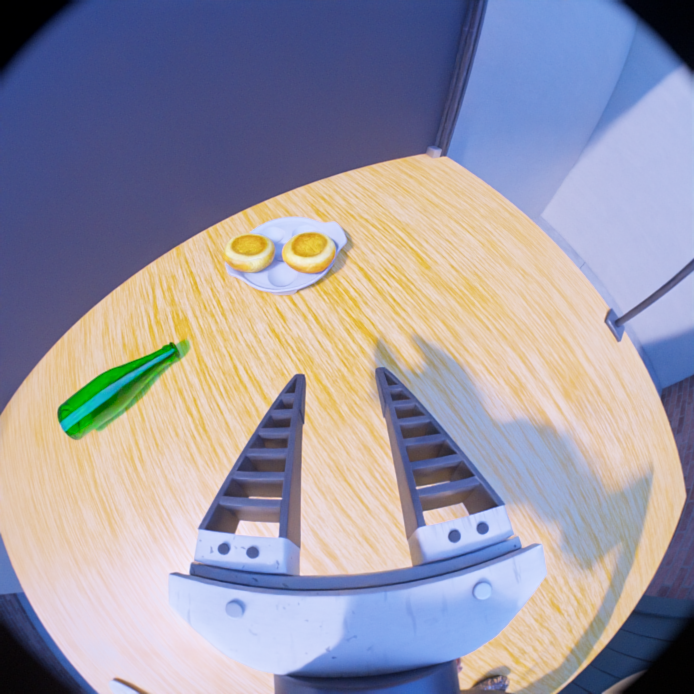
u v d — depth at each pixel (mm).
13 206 101
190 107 211
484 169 857
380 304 351
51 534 161
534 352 331
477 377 314
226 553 60
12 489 162
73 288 280
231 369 308
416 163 523
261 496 98
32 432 231
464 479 81
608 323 355
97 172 189
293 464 95
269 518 86
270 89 252
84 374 290
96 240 264
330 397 299
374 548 231
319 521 243
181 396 291
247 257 314
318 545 231
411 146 506
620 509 217
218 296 350
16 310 192
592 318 366
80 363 297
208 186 341
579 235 1623
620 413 289
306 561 222
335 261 379
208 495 245
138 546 202
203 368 307
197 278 364
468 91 460
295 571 67
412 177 491
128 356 308
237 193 388
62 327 303
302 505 249
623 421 283
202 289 355
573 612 147
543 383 312
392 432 109
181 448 265
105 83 96
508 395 304
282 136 340
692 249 572
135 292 353
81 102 91
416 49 259
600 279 1619
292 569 64
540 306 366
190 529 225
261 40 169
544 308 365
